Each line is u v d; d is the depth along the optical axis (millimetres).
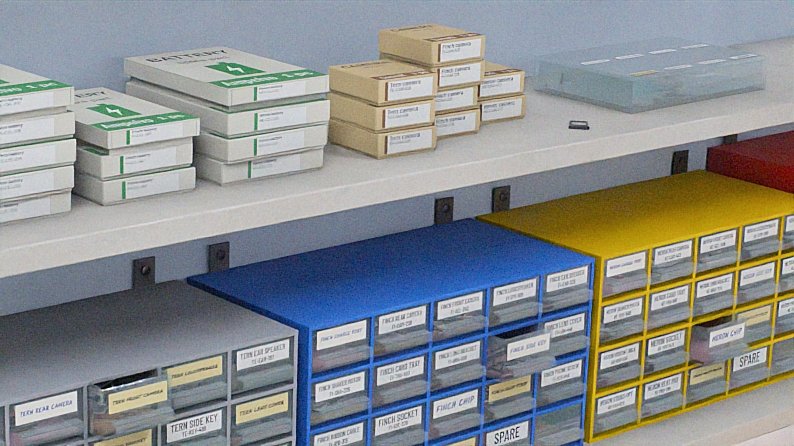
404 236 1671
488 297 1555
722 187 1867
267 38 1545
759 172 1894
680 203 1805
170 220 1269
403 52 1492
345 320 1458
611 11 1802
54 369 1334
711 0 1892
